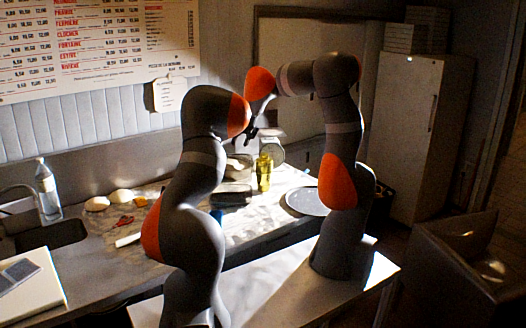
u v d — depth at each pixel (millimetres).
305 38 2381
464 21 2855
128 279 1263
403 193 3015
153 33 1753
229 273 1355
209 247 901
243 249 1515
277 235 1650
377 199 2673
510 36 2543
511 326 1444
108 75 1688
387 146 3048
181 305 968
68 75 1569
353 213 1294
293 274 1352
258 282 1310
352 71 1152
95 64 1630
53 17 1439
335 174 1184
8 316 1007
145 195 1868
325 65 1120
